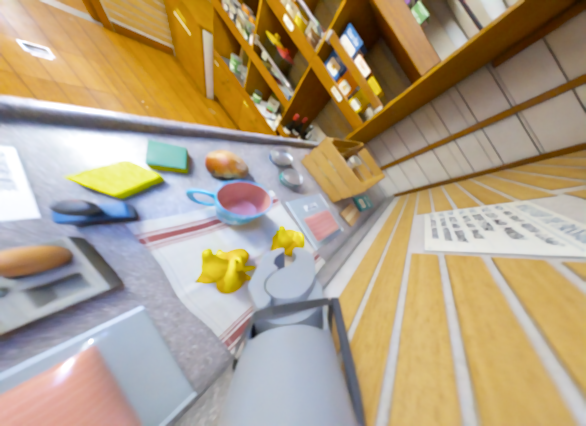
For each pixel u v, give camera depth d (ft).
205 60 3.742
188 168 0.926
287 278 0.375
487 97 1.894
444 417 0.337
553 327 0.407
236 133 1.202
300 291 0.321
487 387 0.354
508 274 0.601
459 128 2.191
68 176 0.568
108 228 0.620
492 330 0.451
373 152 3.199
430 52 1.438
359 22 1.916
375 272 0.966
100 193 0.647
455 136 2.224
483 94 1.903
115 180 0.646
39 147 0.594
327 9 2.469
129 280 0.598
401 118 2.499
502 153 2.045
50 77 2.603
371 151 3.216
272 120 3.968
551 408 0.299
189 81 4.532
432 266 0.808
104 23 3.513
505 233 0.830
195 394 0.580
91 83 2.943
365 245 1.437
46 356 0.438
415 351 0.475
